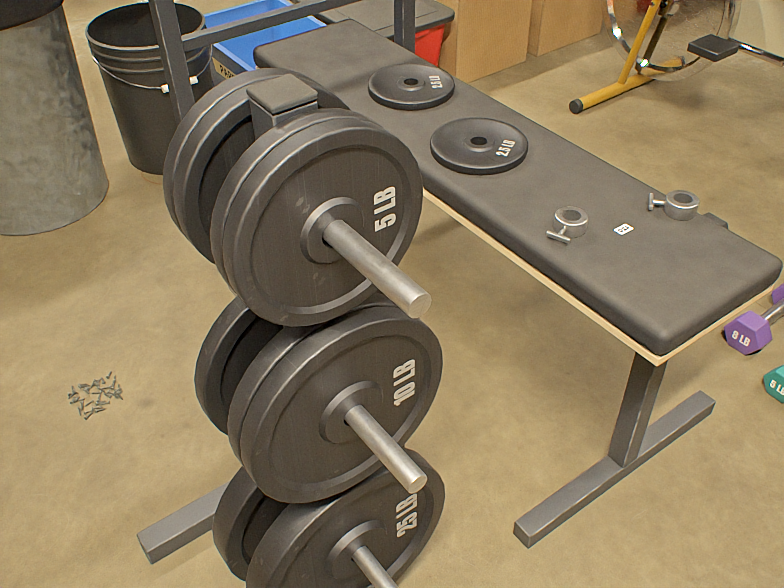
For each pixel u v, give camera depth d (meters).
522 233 1.149
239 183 0.628
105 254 1.893
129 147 2.129
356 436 0.869
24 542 1.318
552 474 1.401
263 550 0.958
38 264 1.868
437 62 2.402
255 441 0.765
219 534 1.033
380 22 2.244
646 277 1.067
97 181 2.015
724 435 1.461
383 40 1.650
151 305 1.753
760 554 1.281
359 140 0.647
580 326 1.682
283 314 0.706
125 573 1.272
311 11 1.691
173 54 1.548
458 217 1.264
